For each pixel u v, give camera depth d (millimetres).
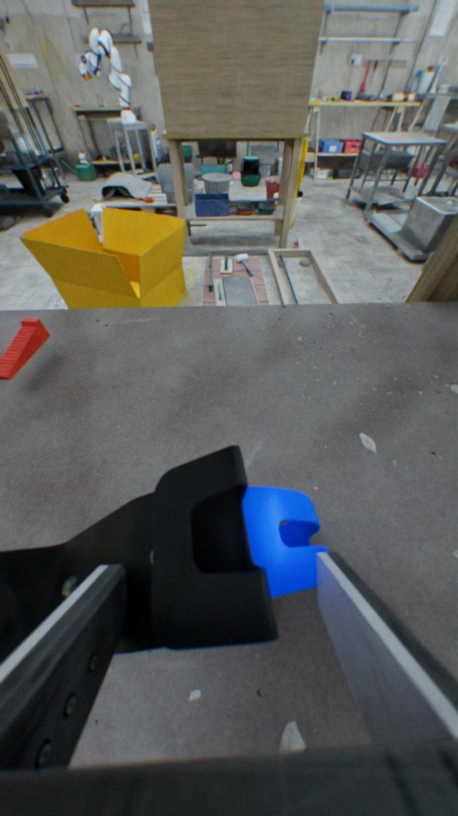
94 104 3744
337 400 256
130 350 303
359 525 185
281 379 274
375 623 54
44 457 218
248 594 59
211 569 79
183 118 1710
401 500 196
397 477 207
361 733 126
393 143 2467
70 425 238
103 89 3636
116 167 4308
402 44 3418
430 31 3336
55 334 321
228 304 1700
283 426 237
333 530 183
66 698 53
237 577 61
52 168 3000
